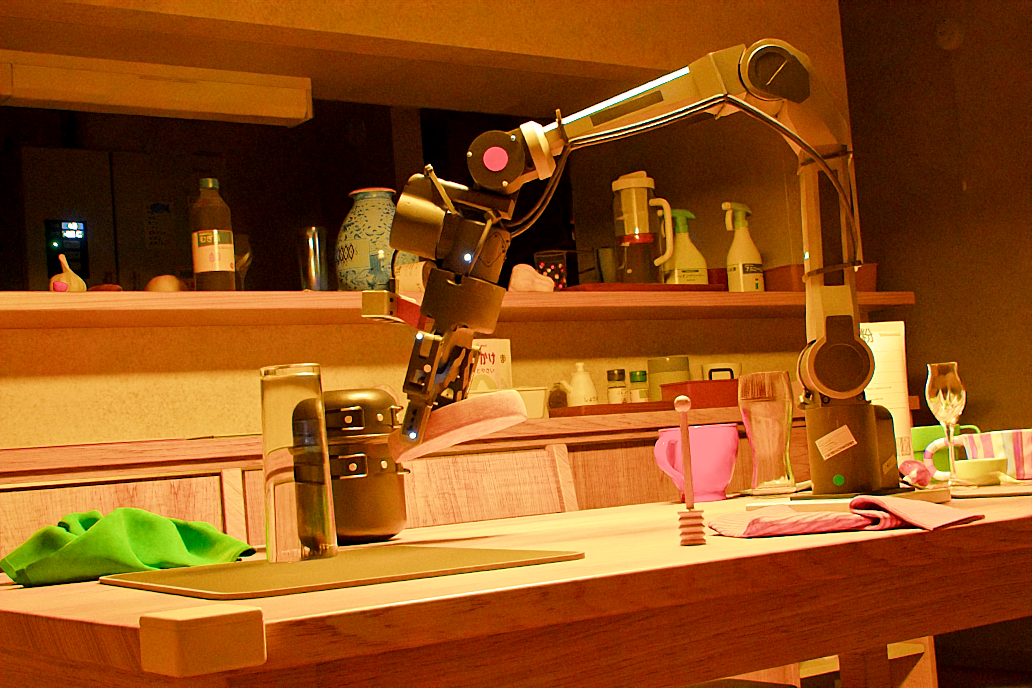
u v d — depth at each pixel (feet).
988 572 3.962
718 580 3.175
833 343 4.551
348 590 3.081
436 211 4.700
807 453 10.327
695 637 3.354
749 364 11.344
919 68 16.006
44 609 3.207
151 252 15.078
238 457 7.884
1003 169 15.173
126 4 8.746
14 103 9.556
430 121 23.555
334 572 3.457
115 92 9.751
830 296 4.595
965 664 15.652
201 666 2.467
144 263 15.023
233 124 18.279
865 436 4.576
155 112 10.071
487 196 4.716
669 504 6.185
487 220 4.683
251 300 8.114
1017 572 4.032
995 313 15.289
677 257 10.838
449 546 4.386
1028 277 14.961
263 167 18.454
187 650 2.457
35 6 8.577
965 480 5.613
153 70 9.917
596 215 14.371
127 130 15.795
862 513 3.665
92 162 14.819
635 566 3.122
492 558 3.513
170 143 17.778
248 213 18.272
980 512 4.031
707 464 6.092
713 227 13.035
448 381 4.674
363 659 2.868
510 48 10.340
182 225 15.301
